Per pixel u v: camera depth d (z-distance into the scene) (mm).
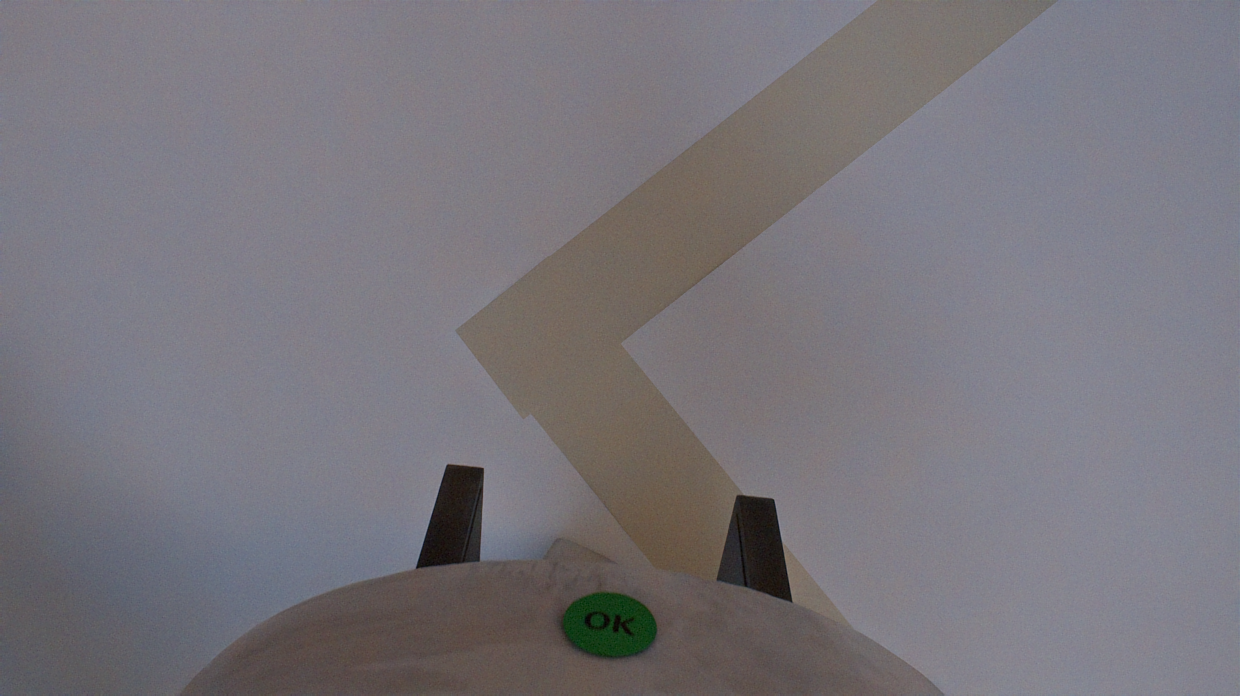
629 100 321
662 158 320
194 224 324
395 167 323
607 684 60
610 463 313
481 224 320
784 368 313
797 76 320
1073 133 315
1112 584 305
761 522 99
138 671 314
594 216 319
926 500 309
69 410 321
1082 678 303
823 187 317
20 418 321
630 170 320
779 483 311
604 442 313
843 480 310
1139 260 312
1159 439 307
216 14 329
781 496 310
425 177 322
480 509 102
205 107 327
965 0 319
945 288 313
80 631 315
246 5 329
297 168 324
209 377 320
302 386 319
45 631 316
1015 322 312
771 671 64
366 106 325
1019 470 308
